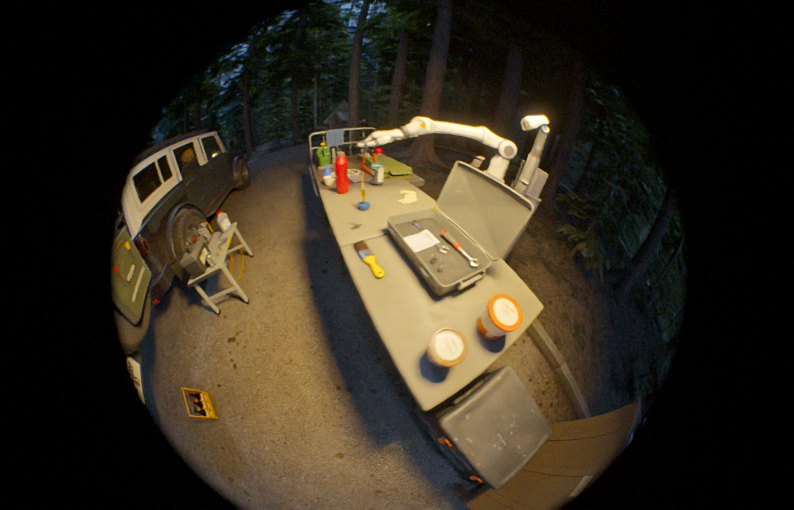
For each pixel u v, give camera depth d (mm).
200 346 725
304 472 406
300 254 1573
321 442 612
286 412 691
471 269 571
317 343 1059
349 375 952
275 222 1905
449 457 485
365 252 594
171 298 822
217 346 807
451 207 681
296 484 300
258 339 972
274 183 2871
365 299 494
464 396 503
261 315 1103
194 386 451
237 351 854
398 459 599
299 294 1288
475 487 381
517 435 321
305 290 1320
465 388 632
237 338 920
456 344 355
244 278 1294
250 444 403
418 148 3797
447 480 467
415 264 572
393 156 4198
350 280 1438
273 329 1055
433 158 3929
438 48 1379
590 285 1633
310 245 1667
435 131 585
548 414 696
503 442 313
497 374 502
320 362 976
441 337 364
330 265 1521
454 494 361
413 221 715
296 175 3124
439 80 2234
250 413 584
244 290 1212
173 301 818
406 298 509
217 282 1189
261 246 1593
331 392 858
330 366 971
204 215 1219
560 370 885
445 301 514
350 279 1445
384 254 617
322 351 1028
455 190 646
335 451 587
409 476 506
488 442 324
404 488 431
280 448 486
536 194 619
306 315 1181
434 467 555
